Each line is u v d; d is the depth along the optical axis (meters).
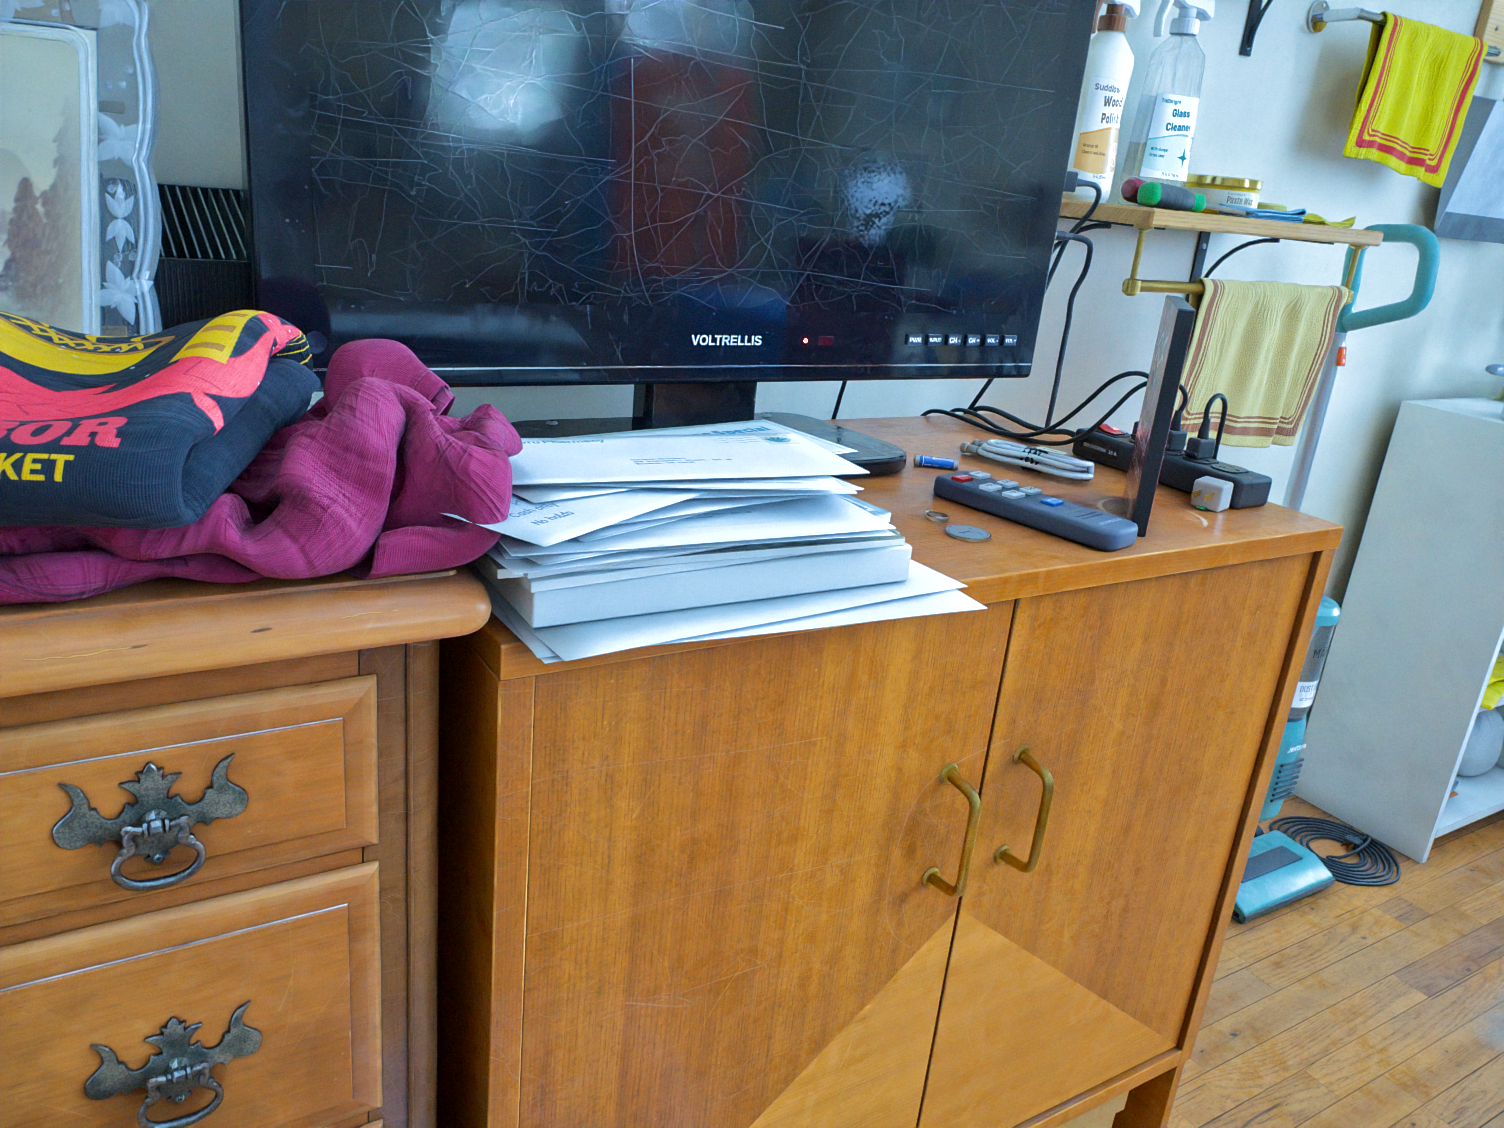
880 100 0.999
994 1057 1.049
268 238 0.778
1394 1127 1.437
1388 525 2.035
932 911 0.923
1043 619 0.873
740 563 0.683
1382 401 2.025
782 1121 0.911
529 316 0.895
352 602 0.559
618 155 0.889
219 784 0.567
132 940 0.575
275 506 0.576
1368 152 1.633
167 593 0.530
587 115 0.866
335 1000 0.647
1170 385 0.903
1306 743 2.212
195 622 0.522
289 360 0.648
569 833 0.699
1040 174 1.125
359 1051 0.671
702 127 0.919
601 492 0.637
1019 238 1.138
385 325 0.839
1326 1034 1.589
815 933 0.854
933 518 0.923
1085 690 0.933
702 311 0.976
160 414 0.493
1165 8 1.363
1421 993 1.696
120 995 0.578
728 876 0.785
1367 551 2.072
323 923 0.627
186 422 0.497
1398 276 1.921
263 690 0.574
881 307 1.075
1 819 0.520
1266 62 1.575
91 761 0.533
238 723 0.566
